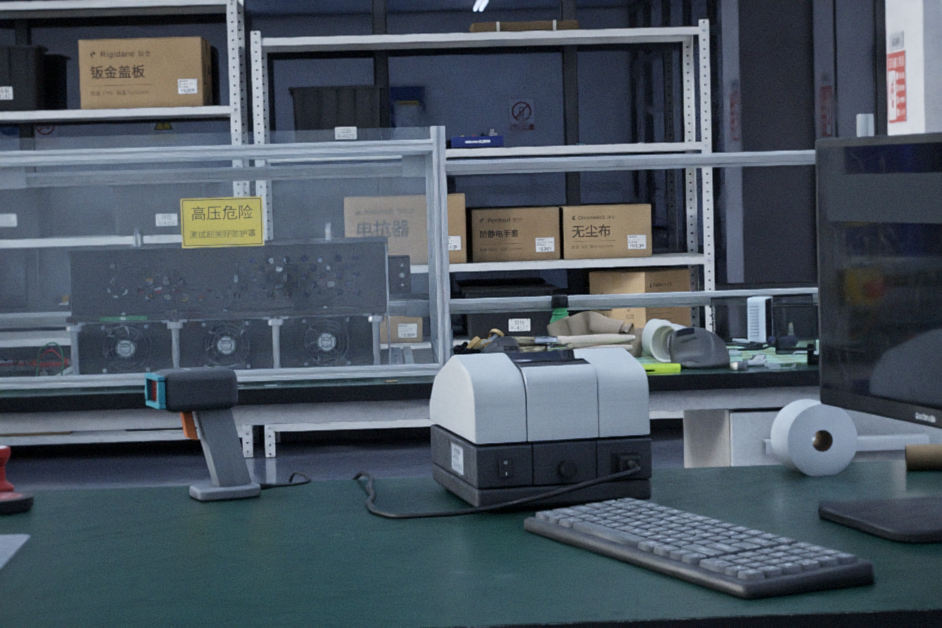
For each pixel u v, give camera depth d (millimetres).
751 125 11786
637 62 11737
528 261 9266
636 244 9317
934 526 2112
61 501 2545
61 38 11592
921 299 2195
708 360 3994
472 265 9185
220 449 2523
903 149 2217
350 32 11658
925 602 1811
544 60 11714
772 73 11774
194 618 1834
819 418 2570
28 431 3900
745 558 1922
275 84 11187
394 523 2310
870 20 10086
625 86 11743
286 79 11188
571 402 2359
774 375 3921
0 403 3861
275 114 11668
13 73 9141
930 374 2184
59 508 2490
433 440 2560
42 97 9333
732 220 11814
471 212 9282
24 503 2464
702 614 1789
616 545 2056
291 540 2220
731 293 4674
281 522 2339
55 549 2207
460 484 2419
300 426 9195
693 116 9667
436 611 1834
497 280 11185
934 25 7580
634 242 9316
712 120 11775
